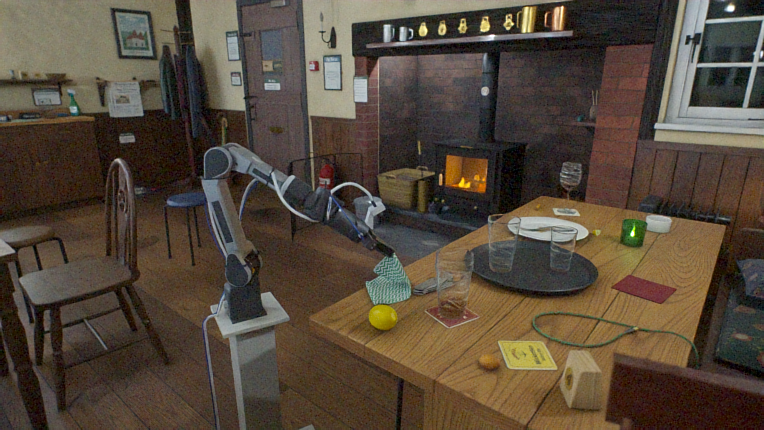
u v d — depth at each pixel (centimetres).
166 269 309.2
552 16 264.0
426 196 385.5
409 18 339.0
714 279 255.0
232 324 111.0
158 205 466.0
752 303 160.1
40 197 427.3
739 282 179.7
